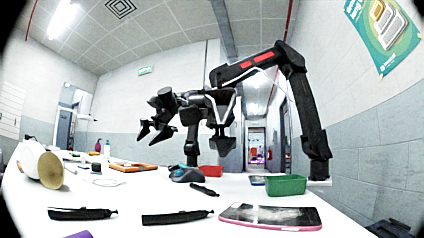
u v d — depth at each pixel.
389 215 0.192
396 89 0.266
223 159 2.056
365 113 0.556
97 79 2.803
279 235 0.123
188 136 0.747
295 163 2.137
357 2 0.318
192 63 2.067
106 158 0.690
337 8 0.551
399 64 0.205
